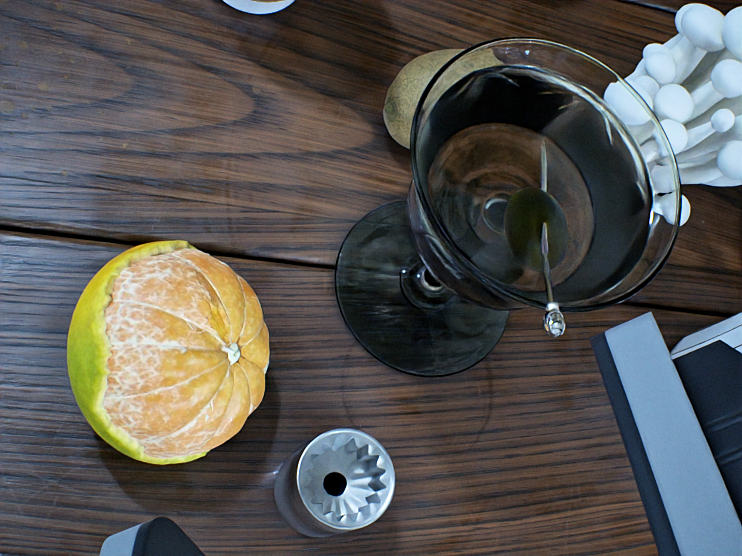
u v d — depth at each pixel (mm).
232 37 418
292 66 422
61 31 397
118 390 306
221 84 410
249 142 406
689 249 454
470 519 385
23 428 347
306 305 392
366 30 439
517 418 404
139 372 303
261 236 395
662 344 92
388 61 437
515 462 398
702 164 412
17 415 348
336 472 350
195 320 312
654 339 93
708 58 425
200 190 394
